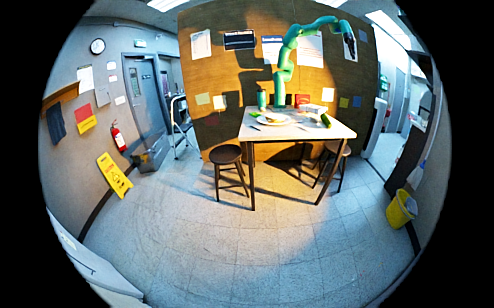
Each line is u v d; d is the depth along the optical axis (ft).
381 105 2.896
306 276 1.410
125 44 3.069
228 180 4.389
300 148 4.637
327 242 1.982
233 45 2.963
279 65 2.594
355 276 0.848
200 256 2.061
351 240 1.743
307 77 3.261
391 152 4.127
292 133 1.873
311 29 1.562
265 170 4.697
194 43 2.915
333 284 0.974
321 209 2.868
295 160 5.032
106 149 3.392
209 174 4.736
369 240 1.447
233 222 2.939
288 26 2.447
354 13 2.483
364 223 1.953
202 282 1.469
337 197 3.061
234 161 3.027
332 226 2.312
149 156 4.599
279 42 2.791
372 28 1.363
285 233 2.500
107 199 3.008
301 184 3.852
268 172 4.582
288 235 2.436
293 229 2.553
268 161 5.169
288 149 4.709
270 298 1.121
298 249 2.055
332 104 3.577
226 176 4.583
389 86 4.296
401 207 1.114
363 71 2.626
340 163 4.413
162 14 3.648
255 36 2.765
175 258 1.899
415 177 0.960
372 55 2.109
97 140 2.836
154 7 2.570
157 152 5.356
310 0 1.667
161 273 1.419
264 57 3.107
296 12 2.096
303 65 3.078
